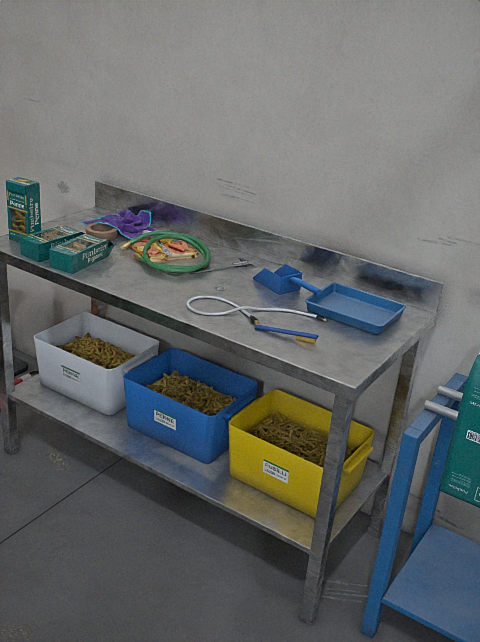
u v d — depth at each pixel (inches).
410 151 85.46
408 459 75.98
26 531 98.73
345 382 73.15
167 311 84.11
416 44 81.04
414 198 87.08
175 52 98.80
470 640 79.77
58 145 116.75
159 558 96.23
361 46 84.52
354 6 83.43
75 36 107.44
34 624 85.60
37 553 95.40
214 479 94.47
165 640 85.02
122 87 105.77
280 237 97.36
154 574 93.75
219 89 96.93
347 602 91.99
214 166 101.47
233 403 96.10
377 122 86.49
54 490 106.37
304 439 95.32
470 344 89.29
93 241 95.03
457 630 80.85
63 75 111.26
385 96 84.92
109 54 105.08
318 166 92.67
